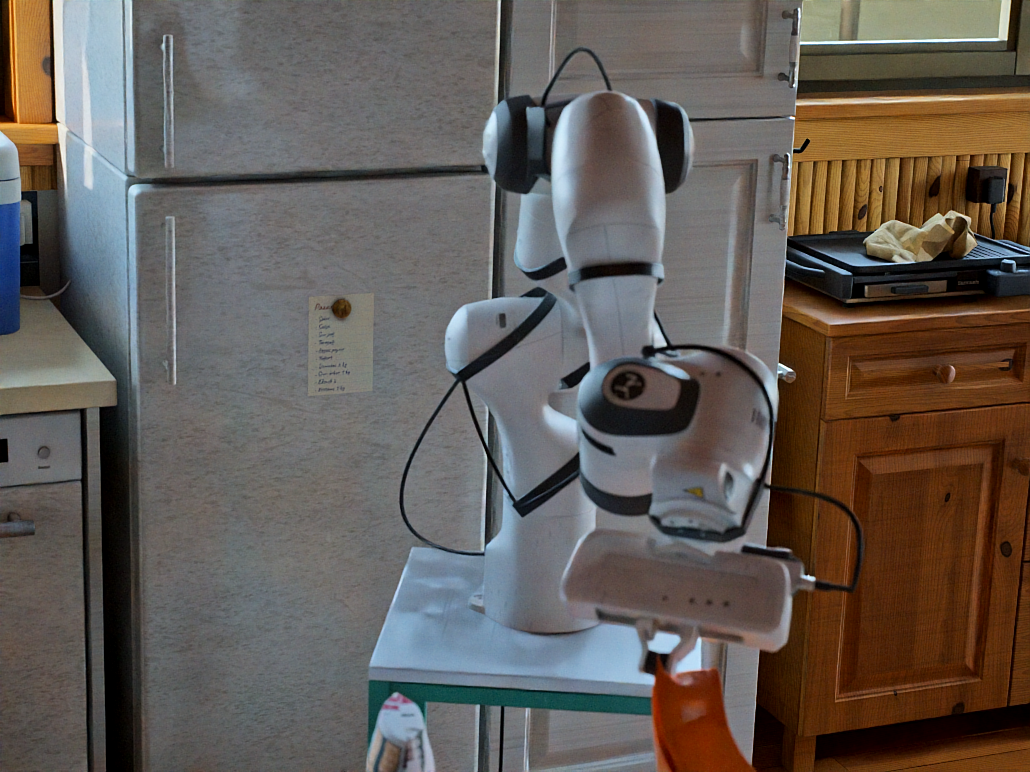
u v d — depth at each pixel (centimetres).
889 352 378.1
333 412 321.7
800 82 416.1
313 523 325.2
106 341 327.4
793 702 394.7
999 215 431.4
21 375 308.6
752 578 187.8
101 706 322.4
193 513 317.5
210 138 303.7
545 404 250.5
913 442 385.1
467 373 248.1
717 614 186.2
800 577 188.1
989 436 391.1
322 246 314.2
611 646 252.2
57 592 315.7
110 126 313.3
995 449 393.3
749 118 339.5
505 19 320.8
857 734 414.8
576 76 325.4
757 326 348.5
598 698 243.1
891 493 386.3
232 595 323.3
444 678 243.8
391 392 324.5
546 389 249.8
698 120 335.8
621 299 211.6
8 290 328.1
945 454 389.2
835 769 399.8
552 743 354.6
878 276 380.9
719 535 191.3
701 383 197.0
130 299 309.4
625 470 199.3
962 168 425.2
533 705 244.0
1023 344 389.0
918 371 381.6
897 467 385.5
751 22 334.4
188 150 303.0
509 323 247.4
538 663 246.7
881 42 416.5
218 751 329.2
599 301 211.8
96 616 318.4
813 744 397.0
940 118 418.0
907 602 394.0
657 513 193.5
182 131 301.9
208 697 326.2
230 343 312.8
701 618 186.4
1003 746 411.8
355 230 315.5
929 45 420.5
